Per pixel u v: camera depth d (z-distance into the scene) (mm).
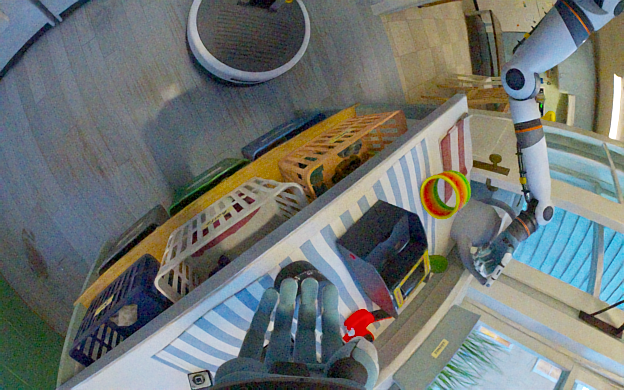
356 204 316
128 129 740
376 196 336
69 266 653
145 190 857
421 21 1527
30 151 427
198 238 424
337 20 1121
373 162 337
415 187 397
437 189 442
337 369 75
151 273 436
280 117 1138
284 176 674
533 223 342
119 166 757
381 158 338
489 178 627
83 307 395
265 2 659
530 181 348
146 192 862
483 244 509
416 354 401
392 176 346
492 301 456
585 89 1401
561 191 415
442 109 416
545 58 207
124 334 481
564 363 203
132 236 656
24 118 358
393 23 1360
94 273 552
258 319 146
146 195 865
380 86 1458
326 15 1073
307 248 289
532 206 359
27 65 273
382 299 326
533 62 235
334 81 1248
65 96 494
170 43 719
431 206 414
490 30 2182
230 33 652
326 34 1118
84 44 464
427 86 1779
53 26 295
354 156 807
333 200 296
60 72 433
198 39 599
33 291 478
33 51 269
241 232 672
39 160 475
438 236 541
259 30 704
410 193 392
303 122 883
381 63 1405
